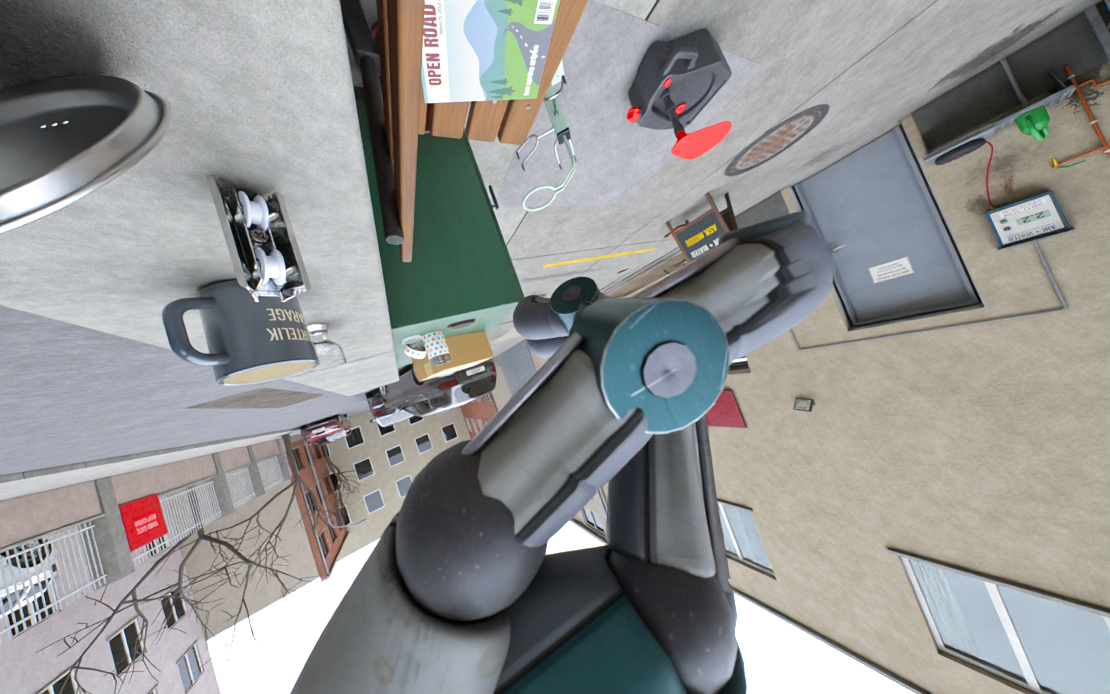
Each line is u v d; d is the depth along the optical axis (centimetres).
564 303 7.5
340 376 90.8
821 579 455.5
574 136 147.5
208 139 15.2
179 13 10.8
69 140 10.3
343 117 16.5
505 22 52.9
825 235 361.2
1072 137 217.9
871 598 406.3
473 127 72.5
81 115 11.2
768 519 501.8
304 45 12.9
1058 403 251.3
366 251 30.0
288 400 605.4
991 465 289.8
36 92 11.0
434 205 95.1
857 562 408.6
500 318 120.1
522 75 63.6
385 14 32.4
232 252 16.5
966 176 258.4
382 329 58.3
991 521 299.4
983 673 335.5
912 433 329.5
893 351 324.5
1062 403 249.8
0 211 7.9
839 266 358.3
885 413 343.5
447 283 91.3
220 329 25.6
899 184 303.7
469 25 51.5
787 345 408.0
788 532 478.8
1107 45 198.2
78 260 19.4
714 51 113.0
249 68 13.0
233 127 15.0
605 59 112.7
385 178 49.7
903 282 319.4
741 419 487.7
